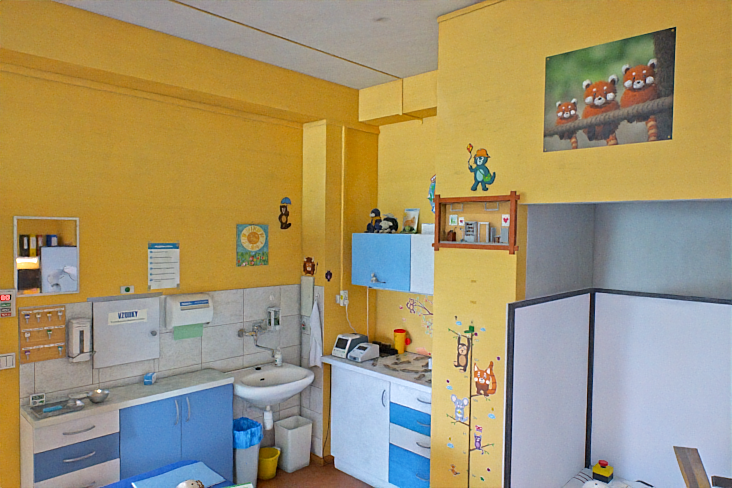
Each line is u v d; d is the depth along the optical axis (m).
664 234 2.845
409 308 4.140
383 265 3.799
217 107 3.549
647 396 2.238
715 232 2.679
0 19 2.433
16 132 2.733
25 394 2.799
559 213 2.745
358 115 4.164
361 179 4.222
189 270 3.465
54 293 2.878
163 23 2.859
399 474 3.435
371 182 4.309
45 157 2.834
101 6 2.649
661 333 2.196
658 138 1.994
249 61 3.416
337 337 4.023
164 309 3.342
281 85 3.608
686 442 2.137
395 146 4.218
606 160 2.132
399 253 3.688
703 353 2.090
